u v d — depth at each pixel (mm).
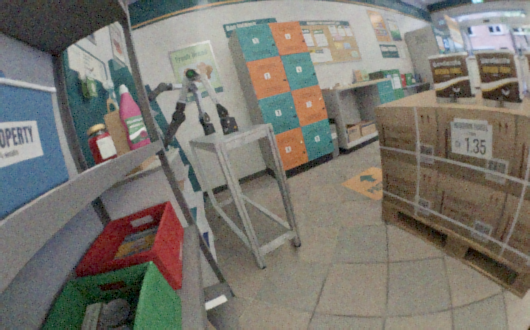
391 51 2957
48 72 463
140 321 209
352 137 2535
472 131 418
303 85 2109
